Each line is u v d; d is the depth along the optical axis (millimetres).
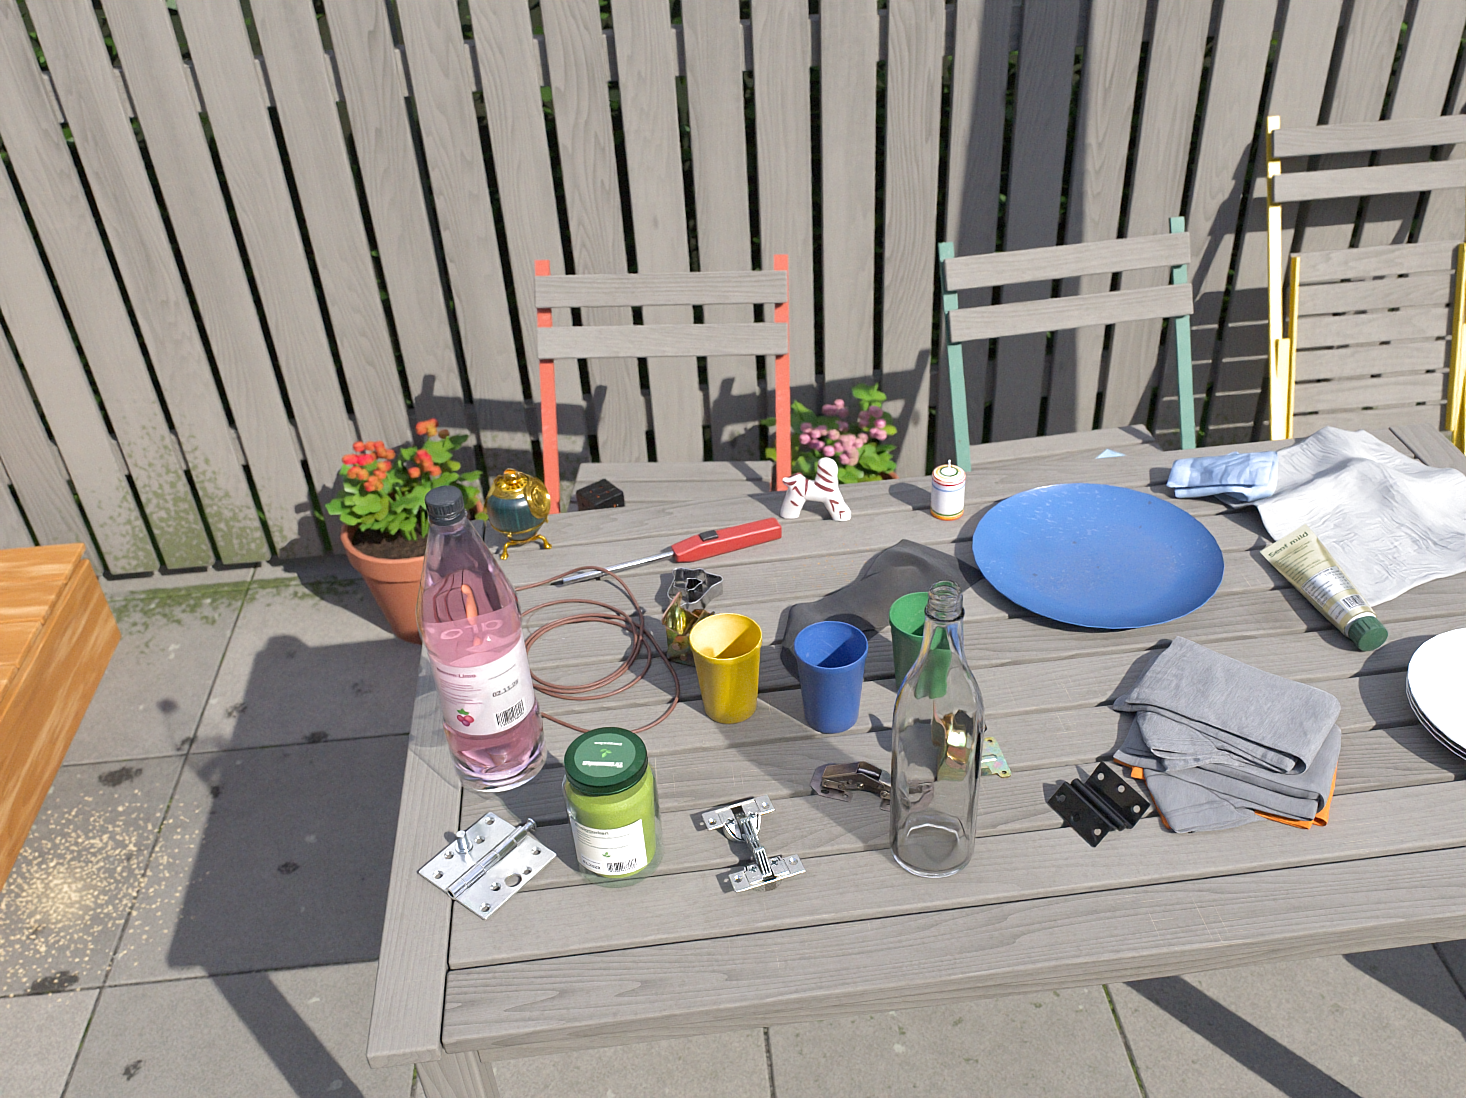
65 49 2156
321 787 2303
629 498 2142
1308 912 1098
